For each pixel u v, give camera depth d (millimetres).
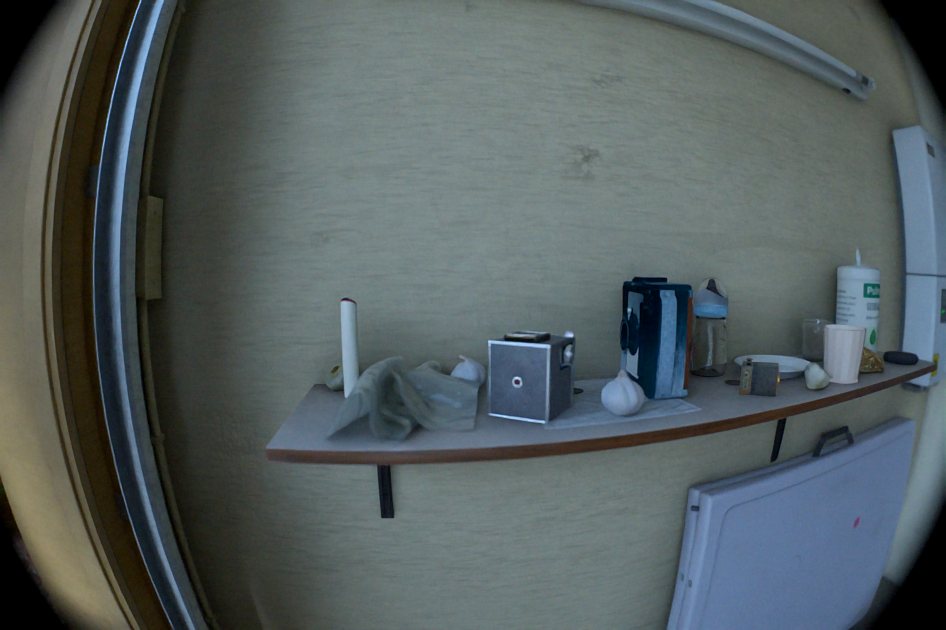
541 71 710
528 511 762
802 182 795
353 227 693
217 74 640
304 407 571
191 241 659
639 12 711
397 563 741
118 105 435
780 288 800
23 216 369
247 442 694
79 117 396
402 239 703
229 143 655
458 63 692
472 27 689
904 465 818
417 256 708
